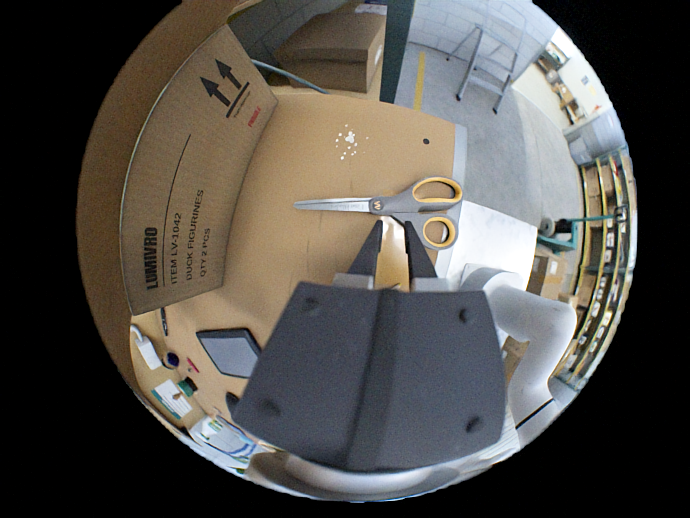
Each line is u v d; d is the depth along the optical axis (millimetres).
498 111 1101
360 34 310
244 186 211
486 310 53
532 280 728
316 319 61
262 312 201
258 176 211
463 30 717
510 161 1075
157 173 75
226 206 189
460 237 335
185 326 207
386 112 208
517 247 325
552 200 1027
